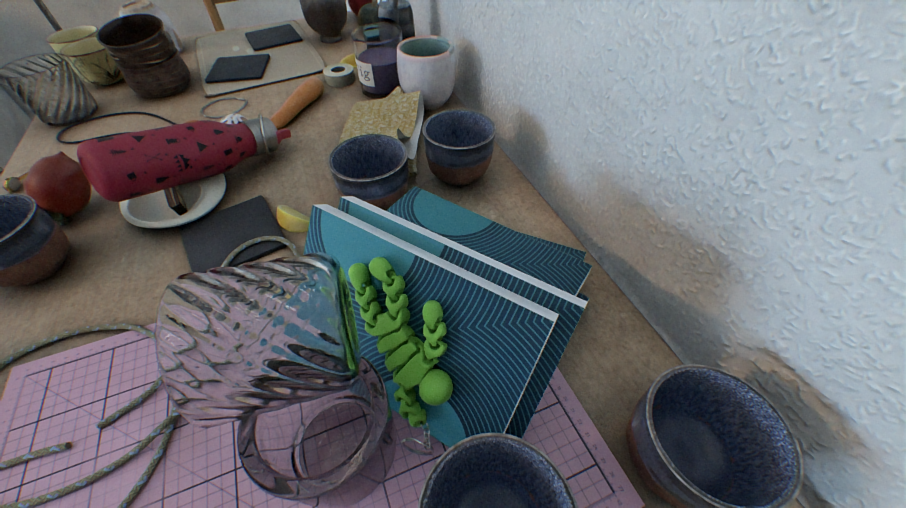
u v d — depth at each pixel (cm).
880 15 17.7
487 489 26.2
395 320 26.7
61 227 45.8
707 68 26.0
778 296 26.1
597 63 35.4
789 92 22.0
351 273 27.6
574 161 43.1
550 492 22.7
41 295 39.3
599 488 27.0
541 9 40.6
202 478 27.9
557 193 48.4
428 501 21.4
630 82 32.5
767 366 28.4
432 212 38.9
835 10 19.1
